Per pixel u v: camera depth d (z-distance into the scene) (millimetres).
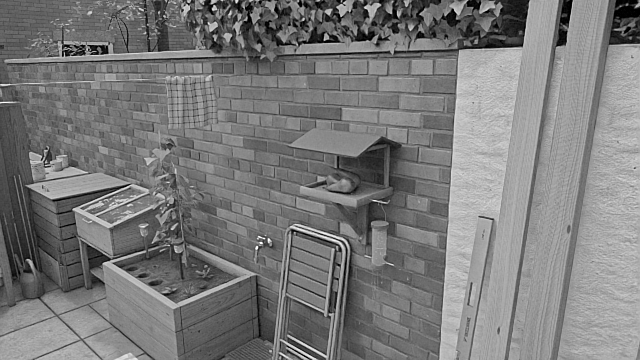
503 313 1720
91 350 2998
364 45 2112
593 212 1609
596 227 1613
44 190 3794
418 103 1996
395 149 2119
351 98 2239
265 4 2376
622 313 1605
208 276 3040
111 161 4284
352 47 2162
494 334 1748
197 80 2524
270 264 2921
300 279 2577
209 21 2615
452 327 2087
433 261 2090
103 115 4226
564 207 1514
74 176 4544
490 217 1869
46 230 3856
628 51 1457
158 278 3073
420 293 2172
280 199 2737
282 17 2372
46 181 4366
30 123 5717
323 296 2464
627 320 1598
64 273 3718
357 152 1890
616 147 1526
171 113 2441
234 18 2492
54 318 3377
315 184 2244
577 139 1475
